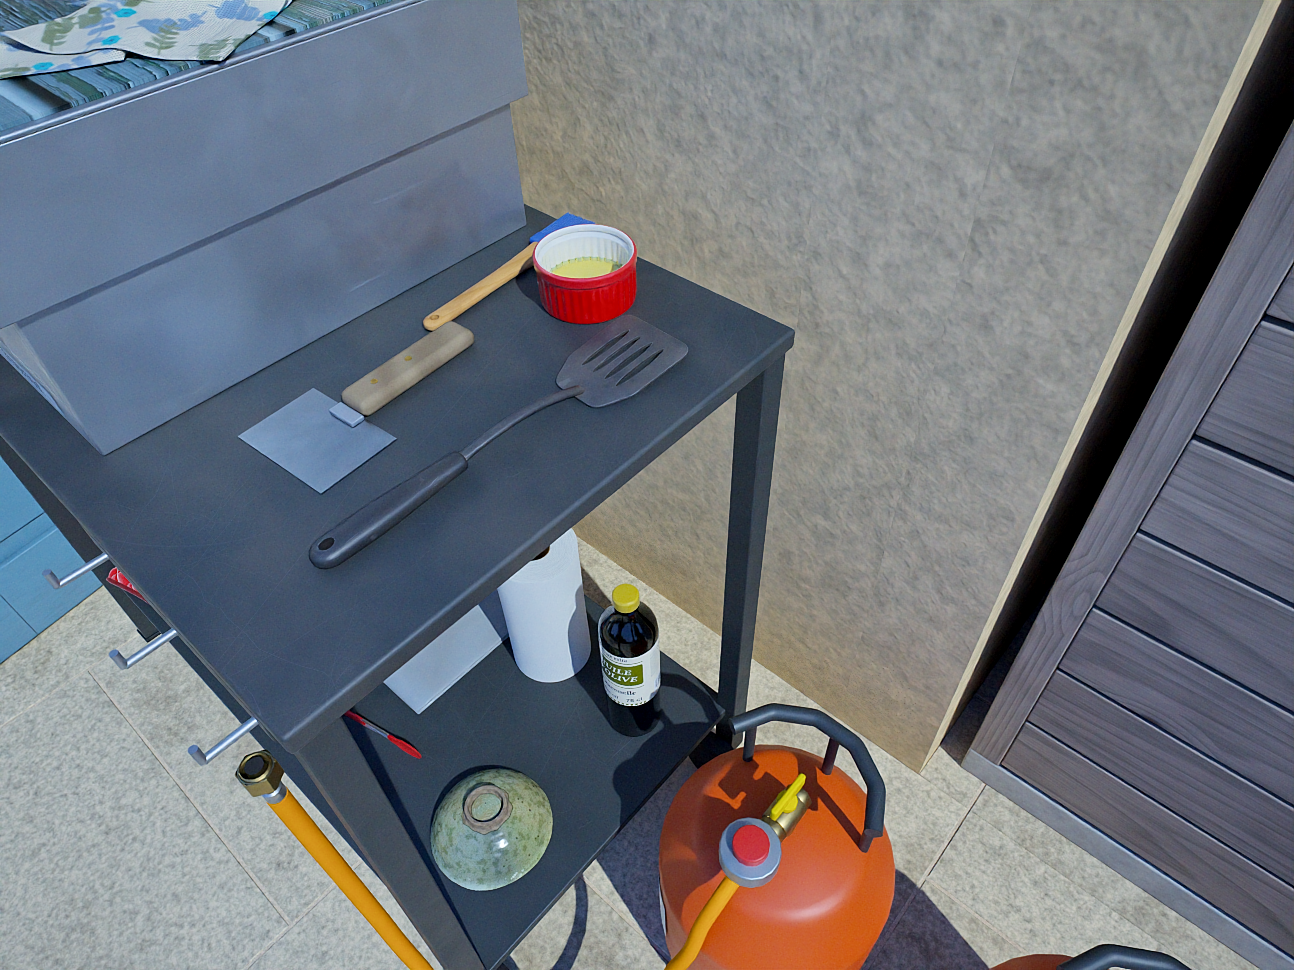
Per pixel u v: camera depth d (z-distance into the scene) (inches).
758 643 55.09
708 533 51.66
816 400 39.05
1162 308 34.26
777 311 37.56
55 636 59.03
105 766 52.44
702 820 36.08
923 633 43.32
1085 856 47.63
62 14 24.91
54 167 20.77
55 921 46.39
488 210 32.17
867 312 34.29
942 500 37.31
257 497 24.21
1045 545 43.78
